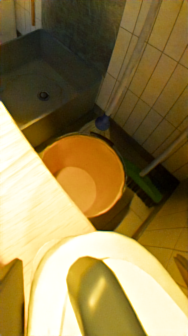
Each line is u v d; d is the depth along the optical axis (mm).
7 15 1535
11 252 113
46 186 156
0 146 189
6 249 115
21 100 1197
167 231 468
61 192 150
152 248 462
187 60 579
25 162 175
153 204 667
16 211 139
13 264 50
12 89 1267
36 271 54
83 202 752
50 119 882
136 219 661
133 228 637
